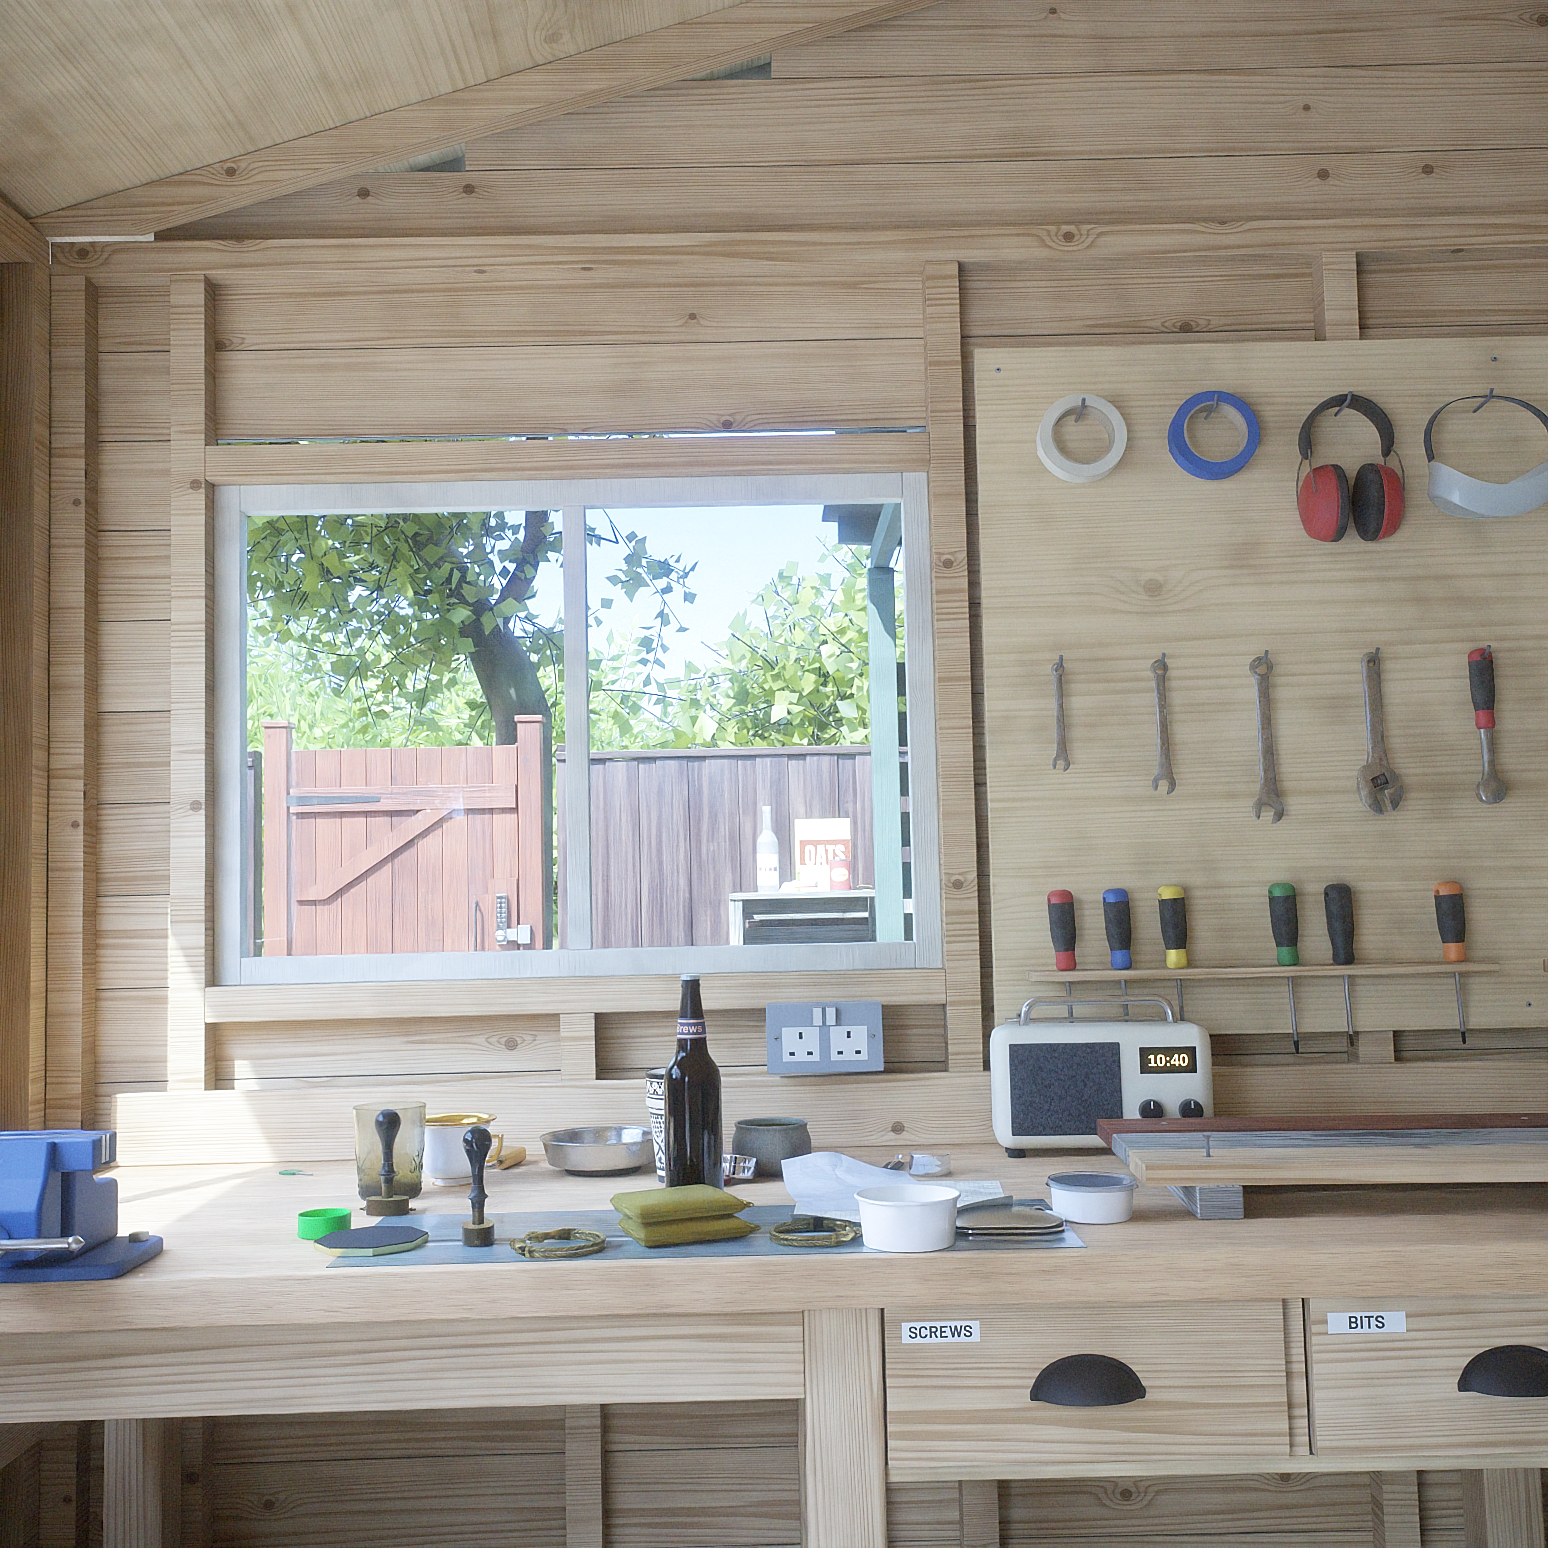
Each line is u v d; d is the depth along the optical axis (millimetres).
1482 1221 1594
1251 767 2174
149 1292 1482
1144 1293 1491
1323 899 2163
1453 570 2195
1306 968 2096
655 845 6714
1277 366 2212
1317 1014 2152
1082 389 2207
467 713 33325
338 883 6634
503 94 2202
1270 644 2186
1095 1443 1514
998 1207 1596
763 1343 1533
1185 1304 1523
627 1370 1530
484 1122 1909
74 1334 1528
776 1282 1488
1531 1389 1494
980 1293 1489
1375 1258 1495
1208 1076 2001
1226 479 2200
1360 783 2134
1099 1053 2004
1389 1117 1927
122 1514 2016
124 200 2187
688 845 6705
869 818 6720
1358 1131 1825
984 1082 2136
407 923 6647
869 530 4519
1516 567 2196
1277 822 2169
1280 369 2211
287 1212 1779
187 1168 2094
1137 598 2188
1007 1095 2010
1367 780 2134
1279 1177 1629
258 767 6774
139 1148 2120
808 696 31359
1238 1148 1726
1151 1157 1681
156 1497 2018
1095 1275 1491
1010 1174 1904
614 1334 1532
